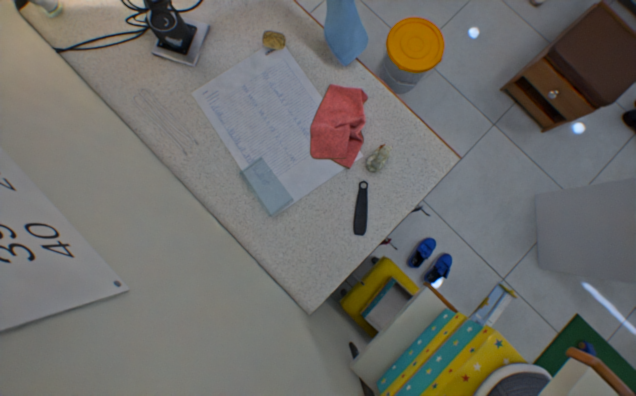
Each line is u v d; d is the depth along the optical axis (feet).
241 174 2.668
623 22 5.306
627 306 5.160
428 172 2.687
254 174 2.665
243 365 1.115
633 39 4.257
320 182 2.664
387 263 4.230
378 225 2.635
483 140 5.433
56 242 0.810
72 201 1.060
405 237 5.242
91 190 1.234
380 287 4.176
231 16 2.820
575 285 5.187
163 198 1.916
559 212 4.789
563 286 5.183
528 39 5.641
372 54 5.577
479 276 5.186
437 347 1.868
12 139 1.066
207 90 2.740
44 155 1.155
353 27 2.414
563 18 5.691
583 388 0.888
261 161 2.678
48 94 1.720
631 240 3.696
